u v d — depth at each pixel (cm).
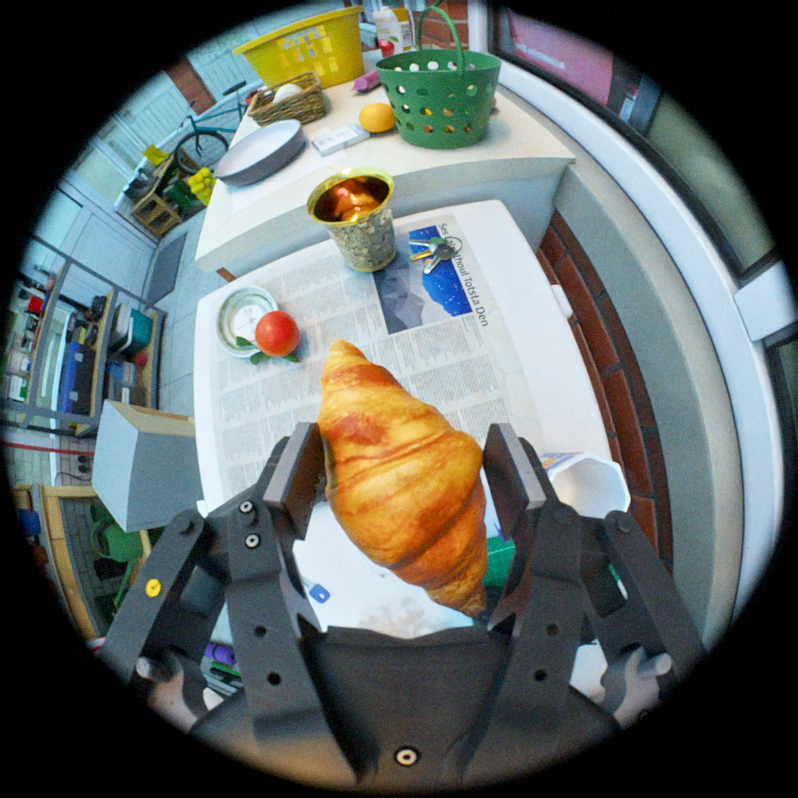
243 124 42.7
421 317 30.4
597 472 18.4
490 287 30.0
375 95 35.8
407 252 32.4
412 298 31.0
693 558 18.9
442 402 28.3
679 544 22.2
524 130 28.3
